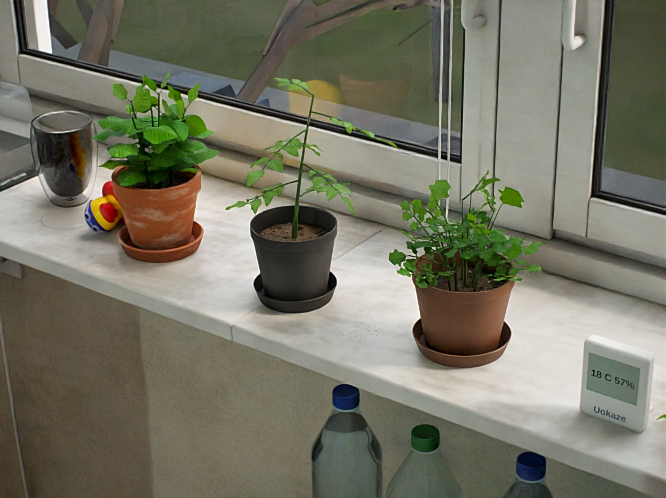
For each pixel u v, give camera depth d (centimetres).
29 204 187.5
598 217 162.2
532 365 147.9
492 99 165.0
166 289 164.7
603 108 157.6
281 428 204.0
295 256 155.3
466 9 157.9
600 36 153.7
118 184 167.9
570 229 165.1
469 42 164.0
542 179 164.9
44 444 242.6
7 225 181.5
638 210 158.9
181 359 211.9
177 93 167.8
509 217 169.7
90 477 237.9
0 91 218.8
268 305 159.6
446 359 147.0
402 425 189.1
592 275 163.7
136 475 229.8
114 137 204.9
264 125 188.4
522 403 141.1
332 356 150.1
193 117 168.0
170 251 169.9
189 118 168.5
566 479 175.4
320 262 157.2
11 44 213.6
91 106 209.5
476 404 141.1
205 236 177.7
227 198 188.5
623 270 160.9
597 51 154.4
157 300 163.0
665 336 153.1
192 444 217.9
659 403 140.8
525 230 169.0
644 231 159.2
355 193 181.2
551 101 160.3
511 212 169.3
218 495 218.7
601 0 151.9
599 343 135.0
